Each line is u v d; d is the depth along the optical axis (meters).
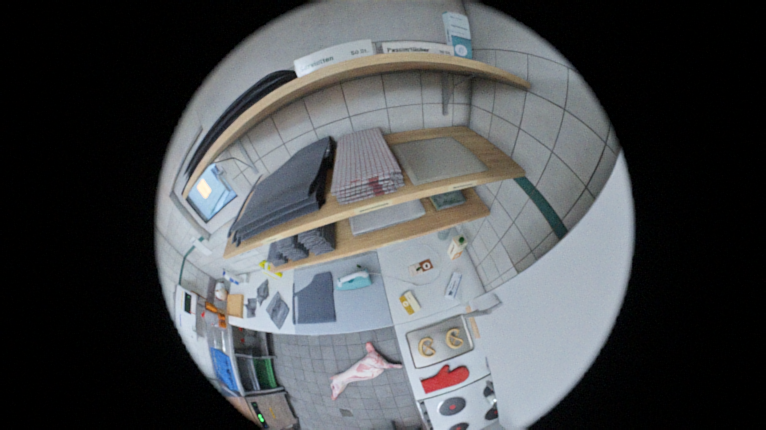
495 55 0.192
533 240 0.419
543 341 0.098
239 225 0.285
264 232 0.345
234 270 1.047
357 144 0.444
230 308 0.867
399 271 1.041
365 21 0.146
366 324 0.847
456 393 0.479
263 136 0.396
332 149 0.544
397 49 0.176
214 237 0.632
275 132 0.411
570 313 0.066
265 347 1.157
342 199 0.345
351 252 0.621
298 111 0.388
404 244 1.158
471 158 0.397
